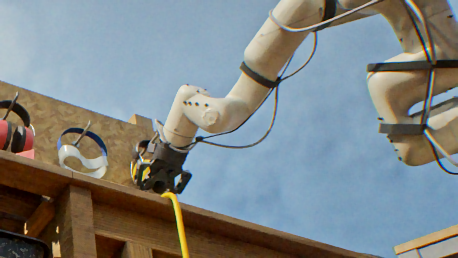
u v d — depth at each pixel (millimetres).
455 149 1200
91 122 1976
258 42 1365
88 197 1042
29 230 1094
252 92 1485
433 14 1184
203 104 1451
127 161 2106
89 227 1006
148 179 1585
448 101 1204
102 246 1065
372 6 1227
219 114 1424
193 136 1522
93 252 981
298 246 1197
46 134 2013
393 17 1221
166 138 1529
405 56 1218
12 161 998
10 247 977
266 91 1465
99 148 2083
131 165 2039
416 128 1199
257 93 1479
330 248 1215
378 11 1234
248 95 1492
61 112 2102
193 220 1129
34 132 1995
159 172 1567
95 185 1048
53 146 1997
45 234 1080
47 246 1007
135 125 2229
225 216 1141
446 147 1198
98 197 1074
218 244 1147
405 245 1034
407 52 1228
